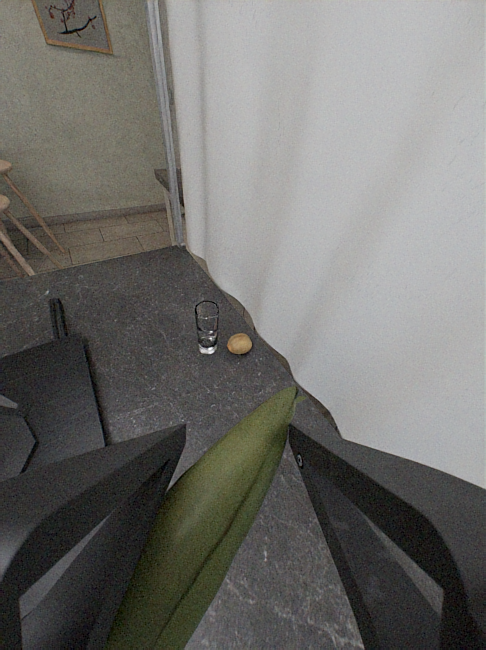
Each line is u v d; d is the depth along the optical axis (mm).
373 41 193
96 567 58
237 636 254
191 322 558
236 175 425
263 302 484
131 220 2526
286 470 366
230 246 538
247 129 367
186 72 449
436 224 198
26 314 523
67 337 463
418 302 238
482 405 215
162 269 690
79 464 57
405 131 199
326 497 75
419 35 174
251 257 496
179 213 703
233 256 550
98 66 1790
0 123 1723
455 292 209
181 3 390
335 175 261
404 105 195
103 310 555
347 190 259
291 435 104
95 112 1944
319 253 324
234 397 440
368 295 272
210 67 367
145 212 2690
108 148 2142
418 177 194
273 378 477
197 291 638
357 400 361
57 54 1655
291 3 246
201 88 429
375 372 315
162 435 85
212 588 70
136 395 423
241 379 468
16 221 1323
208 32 344
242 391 450
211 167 470
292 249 356
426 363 247
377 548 63
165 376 455
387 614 51
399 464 57
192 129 510
